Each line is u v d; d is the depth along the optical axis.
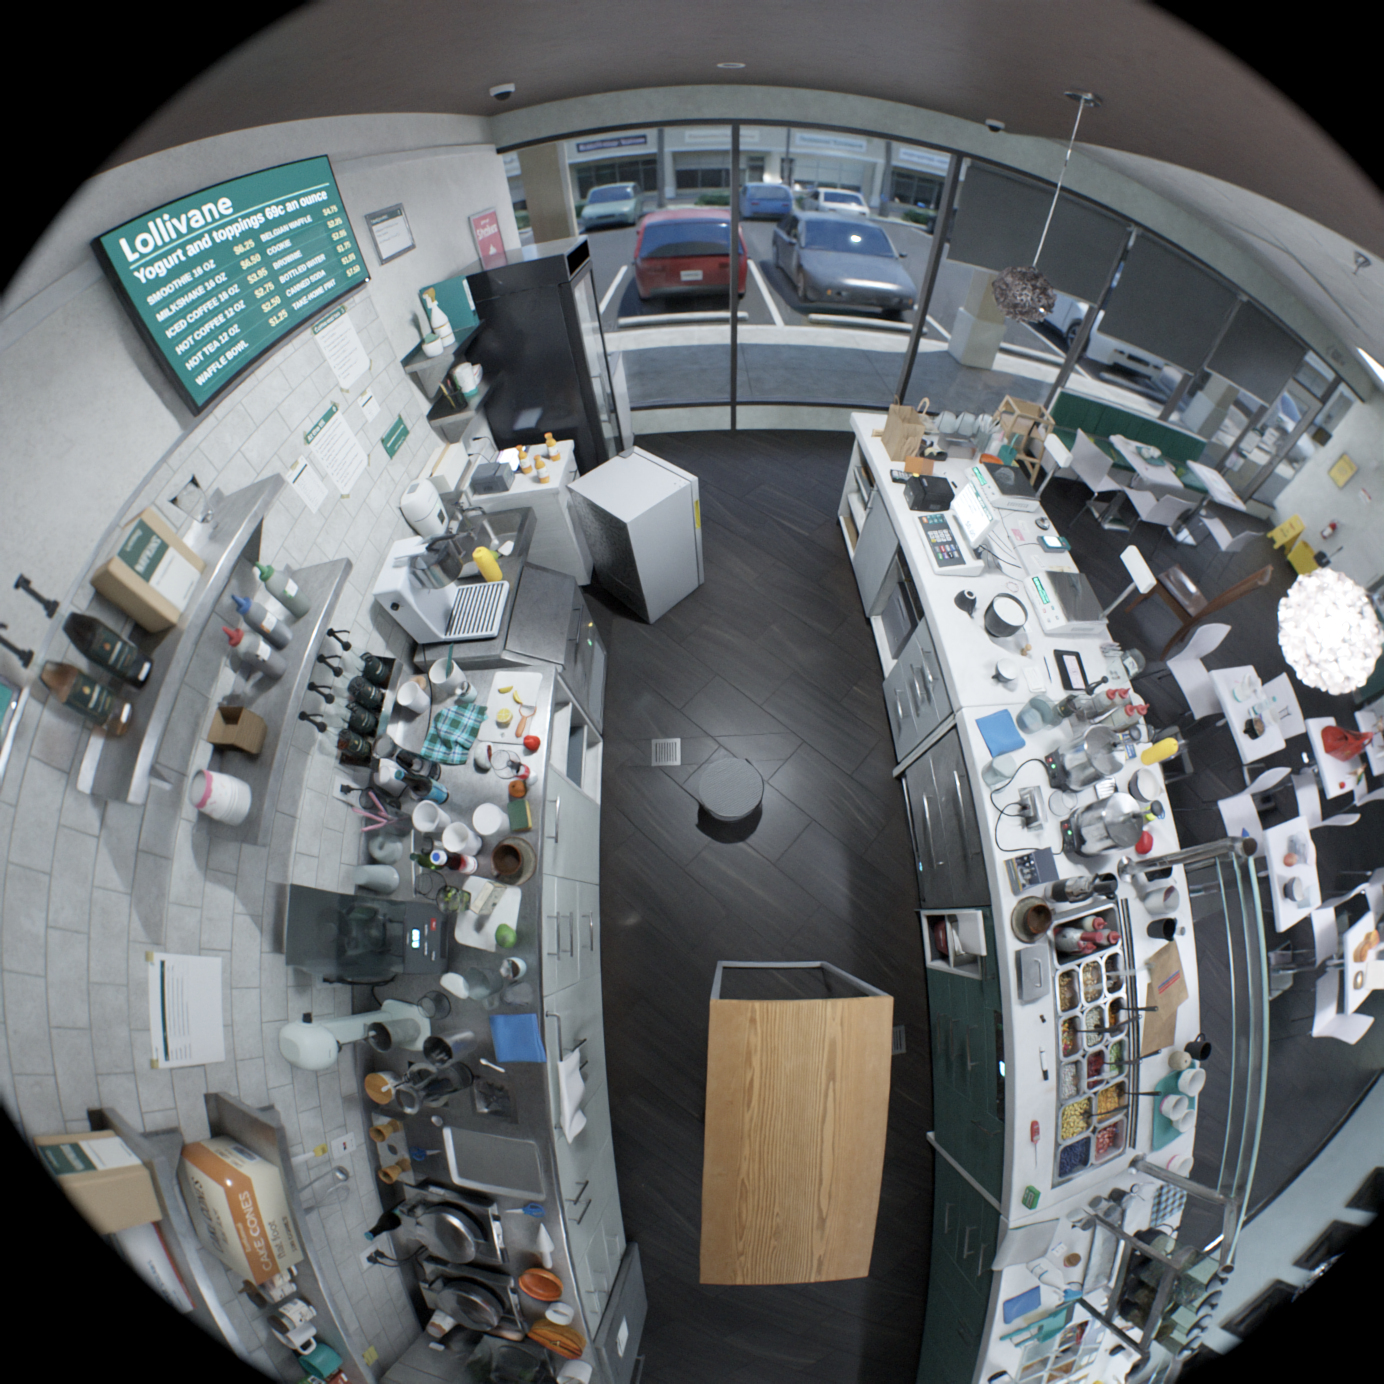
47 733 0.269
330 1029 0.791
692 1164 1.512
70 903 0.256
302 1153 0.546
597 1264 0.879
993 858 1.366
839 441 3.682
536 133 1.284
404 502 1.492
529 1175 0.873
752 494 3.327
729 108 1.281
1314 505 2.979
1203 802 2.224
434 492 1.600
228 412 0.631
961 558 1.837
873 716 2.538
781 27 0.398
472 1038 1.055
